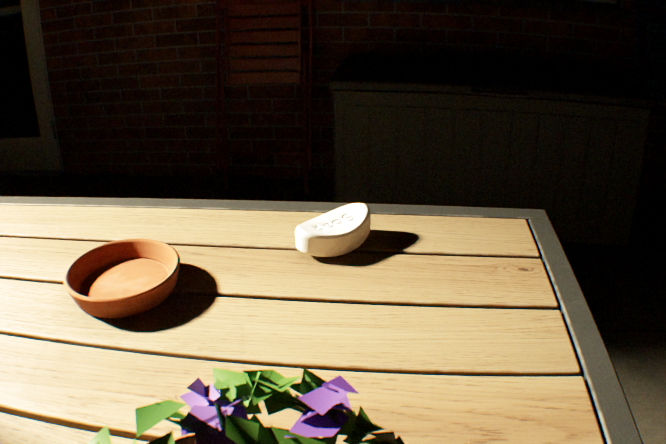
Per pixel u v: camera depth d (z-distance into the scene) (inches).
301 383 8.65
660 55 83.33
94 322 19.49
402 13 91.11
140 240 22.98
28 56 104.64
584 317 19.04
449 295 20.71
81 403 15.70
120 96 104.71
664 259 77.52
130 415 15.37
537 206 79.97
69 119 108.40
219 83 95.74
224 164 99.96
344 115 78.22
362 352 18.00
